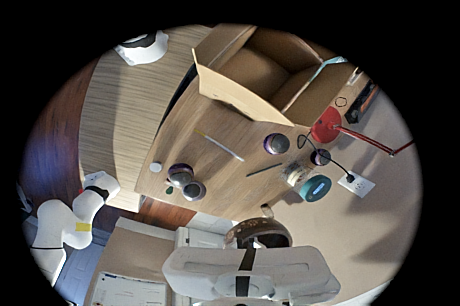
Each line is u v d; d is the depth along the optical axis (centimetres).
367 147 27.6
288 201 51.8
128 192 58.3
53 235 17.7
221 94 19.8
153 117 38.4
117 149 43.3
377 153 24.1
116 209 137.9
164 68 26.4
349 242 24.7
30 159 63.2
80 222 29.8
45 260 12.3
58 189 100.4
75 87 43.5
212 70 9.5
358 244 22.1
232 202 52.1
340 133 36.0
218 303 5.9
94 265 152.8
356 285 16.1
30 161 64.4
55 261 14.8
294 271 10.2
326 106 12.7
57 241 18.1
